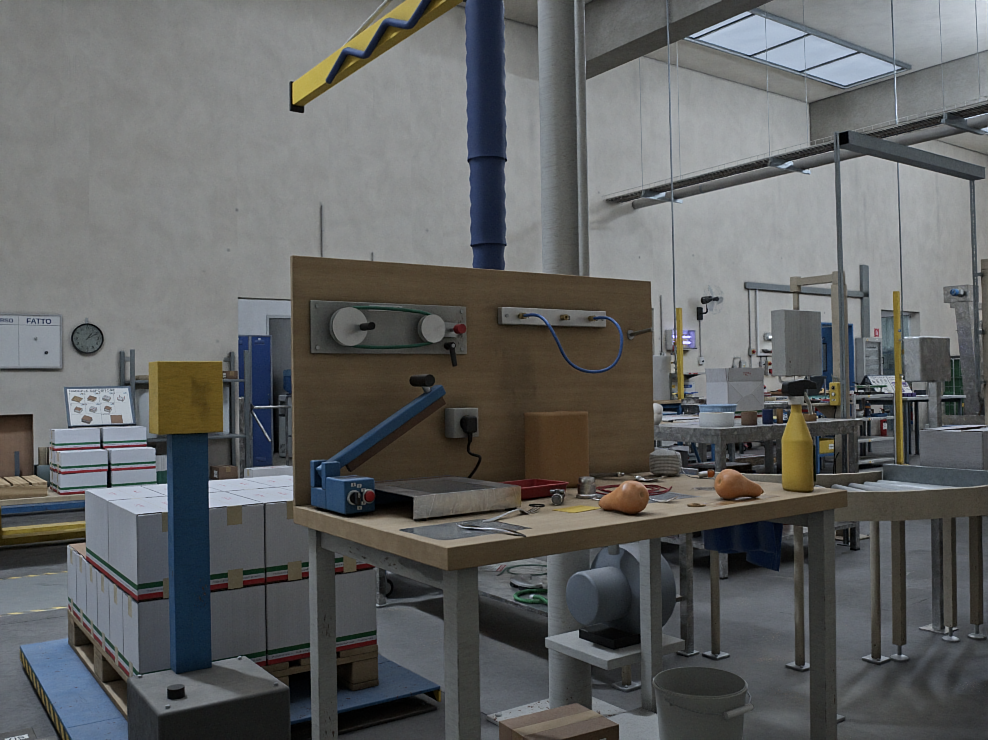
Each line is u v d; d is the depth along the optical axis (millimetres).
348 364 2056
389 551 1615
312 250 10186
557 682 2856
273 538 2858
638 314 2590
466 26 3276
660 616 2548
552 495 2069
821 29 12311
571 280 2447
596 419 2487
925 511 2892
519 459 2331
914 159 6347
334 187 10362
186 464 2447
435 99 11185
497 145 3234
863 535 6183
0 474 5940
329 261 2034
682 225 13707
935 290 17969
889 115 14402
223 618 2759
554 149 2875
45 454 6160
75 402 6273
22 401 8429
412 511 1866
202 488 2470
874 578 3472
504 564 4327
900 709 2957
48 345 8534
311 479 1924
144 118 9140
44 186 8580
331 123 10357
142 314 9090
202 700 2210
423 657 3645
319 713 1943
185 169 9374
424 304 2176
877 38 12644
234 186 9676
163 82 9258
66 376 8660
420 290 2171
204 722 2179
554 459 2207
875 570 3470
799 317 6440
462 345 2230
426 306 2172
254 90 9828
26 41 8507
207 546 2474
